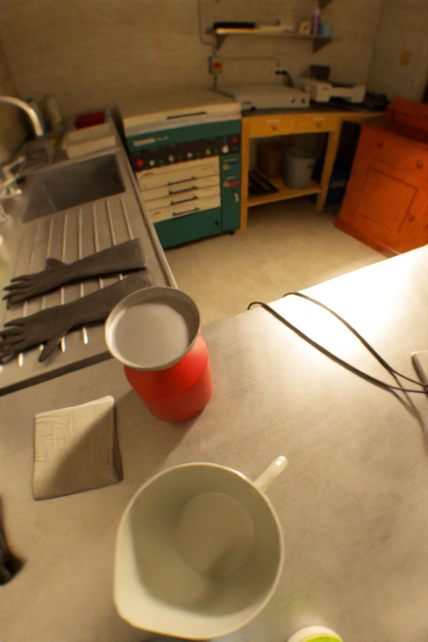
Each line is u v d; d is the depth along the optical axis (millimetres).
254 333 537
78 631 227
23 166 1165
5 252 720
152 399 351
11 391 460
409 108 1698
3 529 296
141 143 1428
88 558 290
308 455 391
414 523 315
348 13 1780
